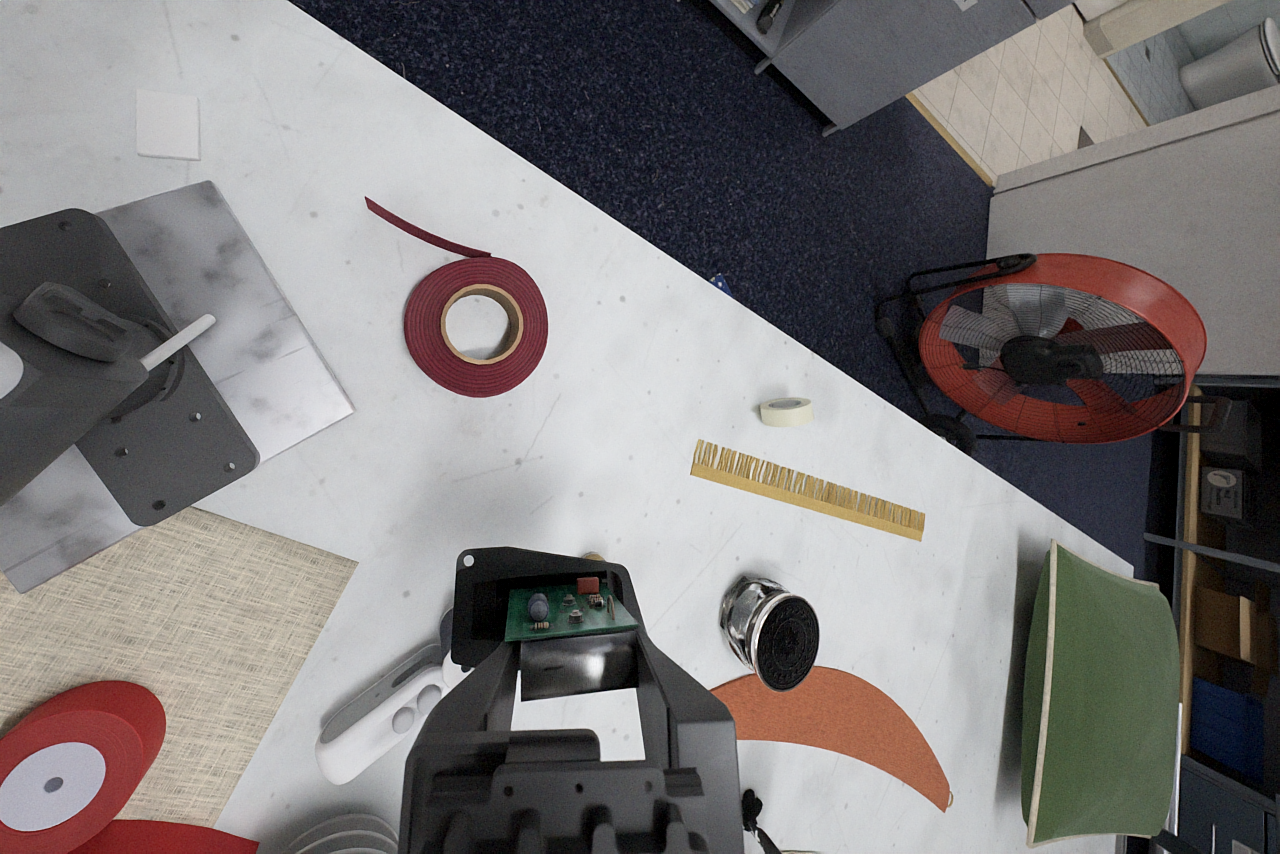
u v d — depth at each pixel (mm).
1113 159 1893
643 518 423
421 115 369
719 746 137
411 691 299
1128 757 576
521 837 110
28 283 248
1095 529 2427
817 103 1621
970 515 643
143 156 293
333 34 347
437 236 335
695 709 144
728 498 466
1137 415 1373
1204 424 2747
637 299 441
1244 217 1497
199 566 285
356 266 339
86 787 240
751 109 1611
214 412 277
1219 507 2564
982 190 2240
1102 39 2937
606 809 116
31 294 187
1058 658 602
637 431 428
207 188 294
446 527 350
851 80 1492
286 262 321
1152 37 3548
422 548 341
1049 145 2603
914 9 1236
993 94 2375
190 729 277
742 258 1530
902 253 1915
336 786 306
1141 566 2626
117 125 289
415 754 127
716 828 131
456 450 358
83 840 237
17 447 160
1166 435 2958
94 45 287
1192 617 2449
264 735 293
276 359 301
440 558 346
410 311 322
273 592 300
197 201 291
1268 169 1482
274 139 324
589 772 119
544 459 387
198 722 279
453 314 366
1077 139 2775
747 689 449
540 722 367
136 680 269
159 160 296
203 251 290
